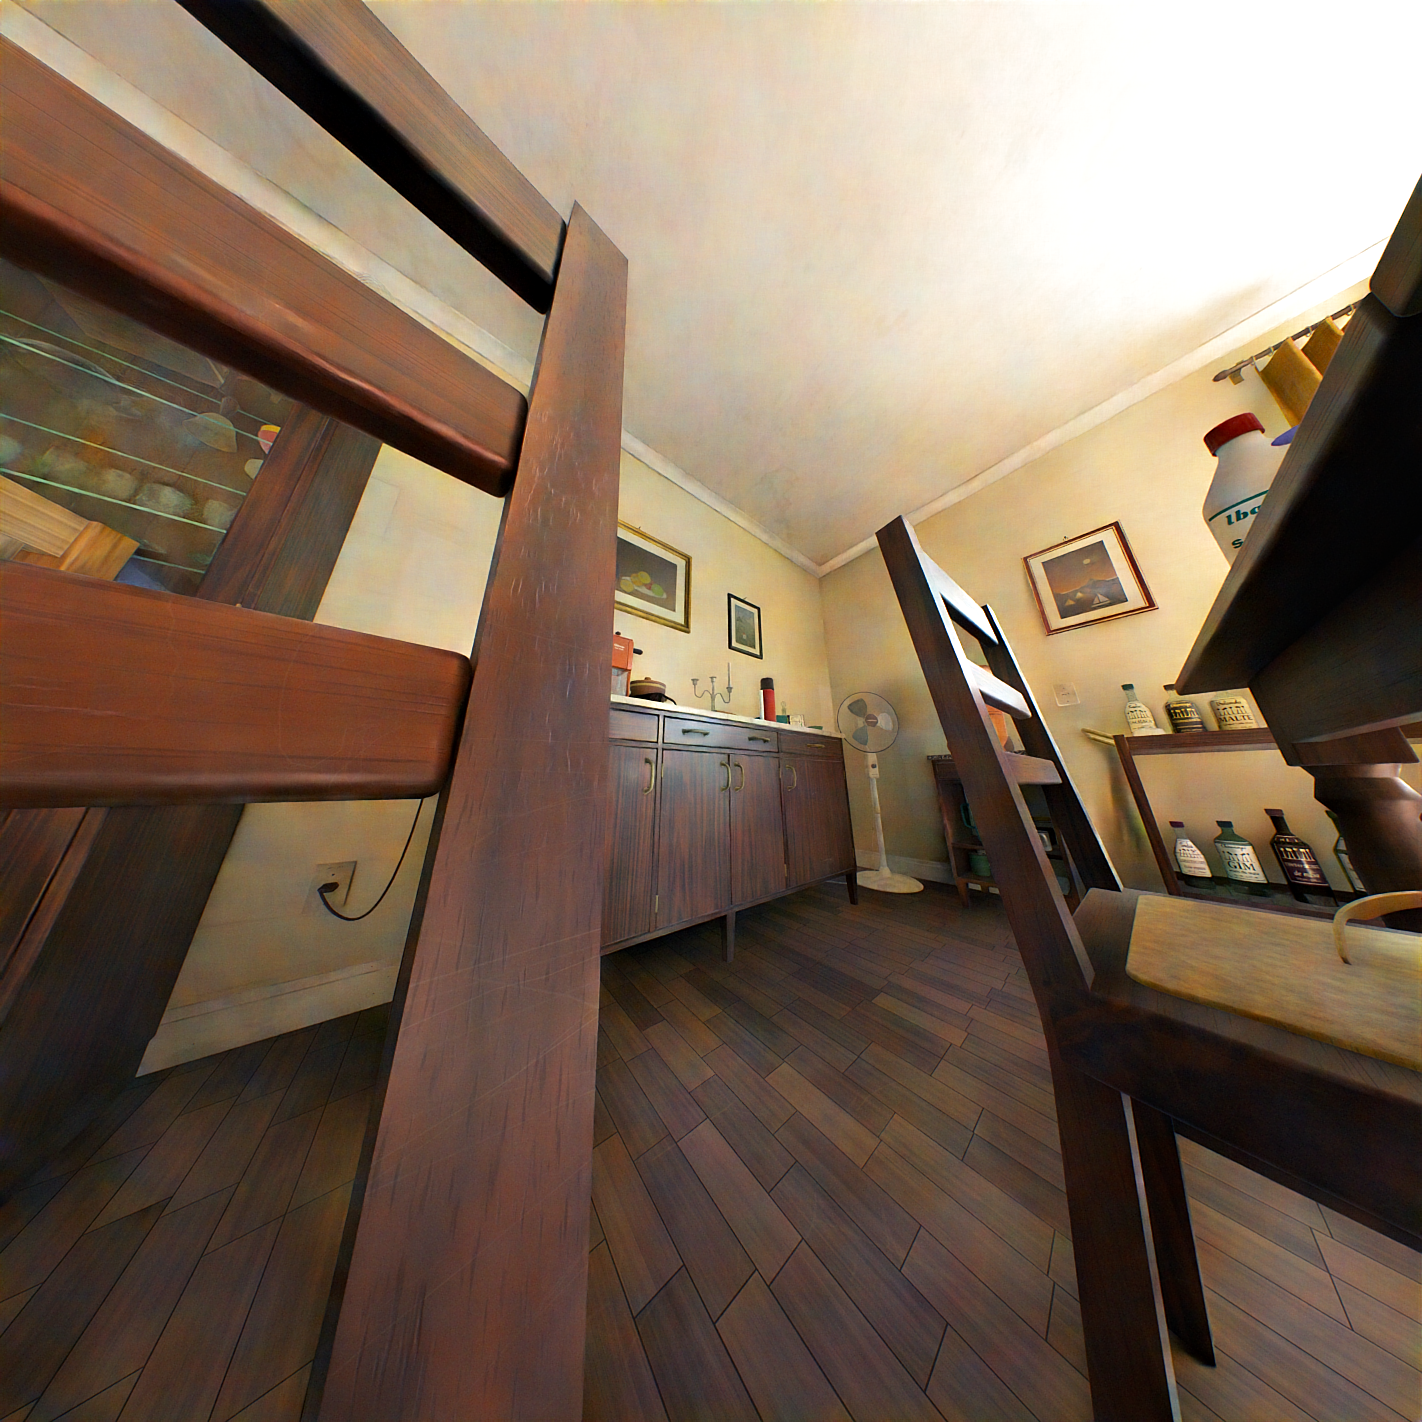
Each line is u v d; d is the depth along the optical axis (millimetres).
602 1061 711
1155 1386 189
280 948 823
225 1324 366
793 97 973
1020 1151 536
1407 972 244
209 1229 444
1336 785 391
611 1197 478
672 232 1211
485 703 75
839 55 917
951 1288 391
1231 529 379
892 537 409
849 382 1666
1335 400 131
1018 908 266
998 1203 470
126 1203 472
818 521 2553
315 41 112
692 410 1790
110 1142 552
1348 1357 344
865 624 2680
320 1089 647
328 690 65
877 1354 346
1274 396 1363
